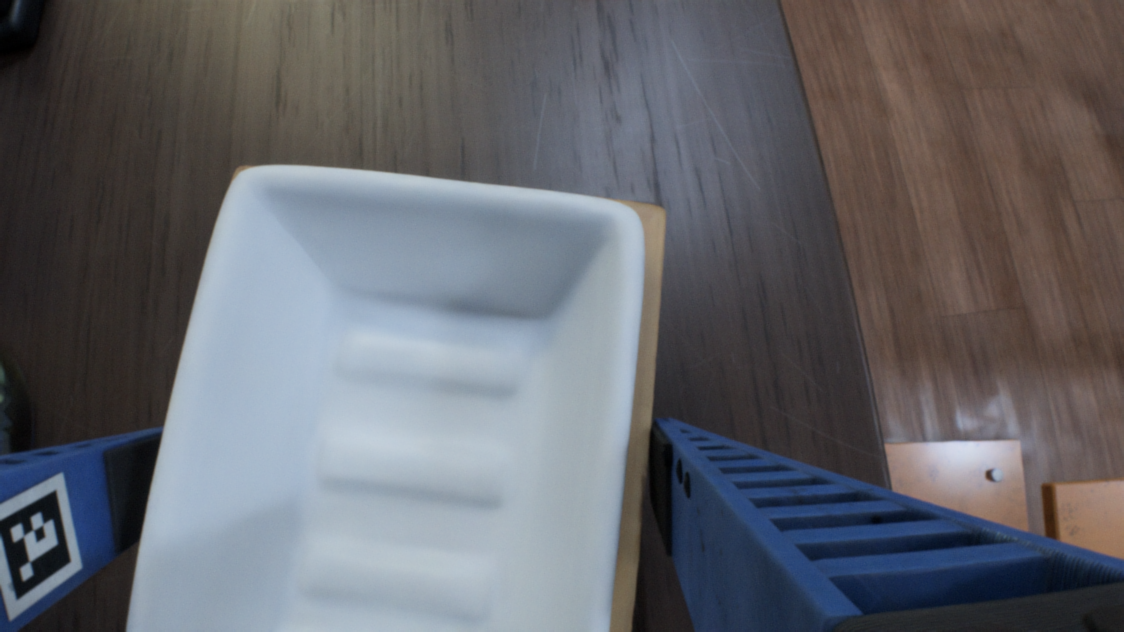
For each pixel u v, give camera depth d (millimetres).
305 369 143
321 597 133
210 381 121
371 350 145
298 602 134
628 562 124
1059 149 1012
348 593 132
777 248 178
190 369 119
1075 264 963
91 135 186
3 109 189
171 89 190
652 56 193
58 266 176
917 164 1000
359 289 150
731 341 172
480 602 132
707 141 186
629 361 120
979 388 914
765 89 190
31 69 192
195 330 121
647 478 163
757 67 192
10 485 91
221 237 126
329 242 139
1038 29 1072
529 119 187
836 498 74
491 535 138
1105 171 1004
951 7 1078
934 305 944
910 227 974
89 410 166
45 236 178
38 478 97
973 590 50
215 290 124
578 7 197
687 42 194
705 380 169
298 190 130
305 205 132
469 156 184
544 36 194
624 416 118
